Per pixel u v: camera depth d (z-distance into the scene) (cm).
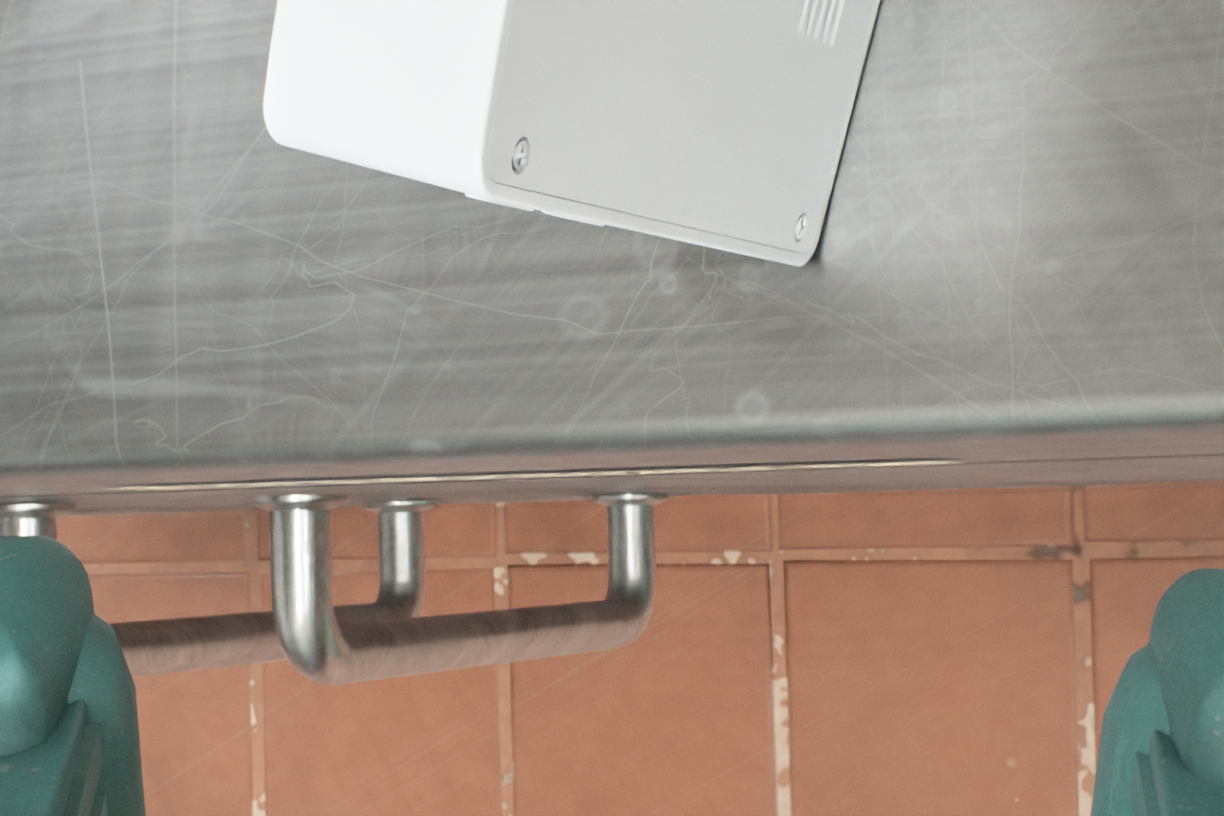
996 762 125.7
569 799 135.3
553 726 135.8
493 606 137.6
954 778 126.5
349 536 141.4
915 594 127.6
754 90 32.7
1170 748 15.1
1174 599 15.6
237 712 144.3
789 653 130.3
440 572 139.1
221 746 144.7
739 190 33.2
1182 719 15.0
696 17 30.7
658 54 30.0
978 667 126.1
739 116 32.5
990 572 126.0
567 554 135.9
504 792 137.2
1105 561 123.6
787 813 130.4
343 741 141.4
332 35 27.6
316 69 27.7
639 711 133.7
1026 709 125.1
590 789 134.8
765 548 131.0
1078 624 124.2
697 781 132.3
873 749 128.3
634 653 133.9
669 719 133.0
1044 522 124.7
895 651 127.9
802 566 130.1
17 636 14.9
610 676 134.5
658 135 30.6
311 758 142.2
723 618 131.9
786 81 33.6
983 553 126.3
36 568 15.4
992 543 125.8
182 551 146.1
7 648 14.8
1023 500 125.2
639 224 30.8
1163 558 122.4
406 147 27.4
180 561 146.2
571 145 28.7
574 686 135.3
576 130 28.7
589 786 134.9
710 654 132.1
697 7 30.6
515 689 136.8
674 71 30.5
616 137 29.6
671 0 30.0
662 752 133.1
